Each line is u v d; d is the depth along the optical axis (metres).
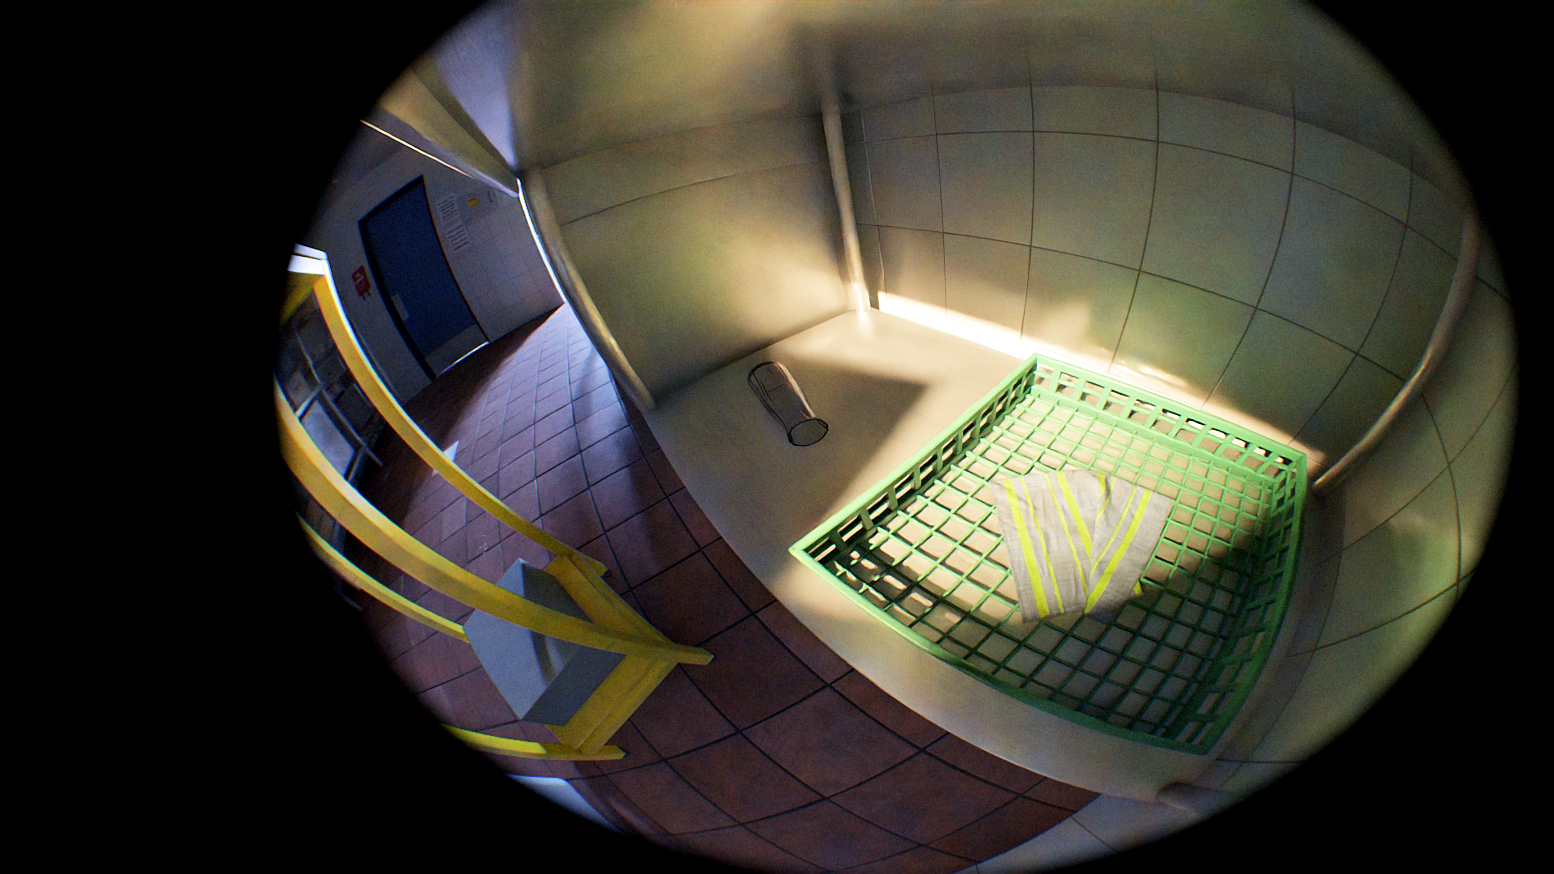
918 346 0.813
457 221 1.298
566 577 0.409
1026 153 0.495
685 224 0.604
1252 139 0.233
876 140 0.671
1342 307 0.262
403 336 1.219
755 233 0.724
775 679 0.399
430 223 1.098
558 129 0.205
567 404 1.117
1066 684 0.225
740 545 0.423
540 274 2.197
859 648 0.300
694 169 0.548
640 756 0.173
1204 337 0.476
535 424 1.018
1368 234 0.173
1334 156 0.148
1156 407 0.482
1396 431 0.210
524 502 0.695
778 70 0.260
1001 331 0.798
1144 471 0.454
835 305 0.991
